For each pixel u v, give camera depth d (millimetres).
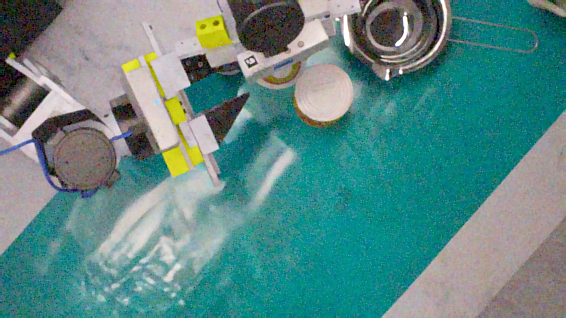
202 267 1146
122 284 1146
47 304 1144
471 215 1151
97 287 1146
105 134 858
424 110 1157
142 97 840
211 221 1150
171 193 1151
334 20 1162
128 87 846
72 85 1158
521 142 1155
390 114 1157
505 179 1154
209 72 920
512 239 1151
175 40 1161
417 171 1153
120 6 1163
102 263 1147
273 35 723
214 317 1144
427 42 1132
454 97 1157
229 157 1153
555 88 1159
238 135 1155
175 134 847
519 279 1112
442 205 1152
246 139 1154
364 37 1155
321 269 1147
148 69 893
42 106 841
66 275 1146
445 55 1160
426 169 1153
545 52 1161
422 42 1141
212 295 1146
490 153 1155
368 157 1154
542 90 1159
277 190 1151
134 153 905
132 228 1149
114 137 829
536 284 1042
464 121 1156
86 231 1149
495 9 1163
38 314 1144
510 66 1159
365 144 1155
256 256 1148
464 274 1148
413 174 1153
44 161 822
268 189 1151
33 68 856
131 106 898
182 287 1145
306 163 1149
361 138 1155
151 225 1149
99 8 1163
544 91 1159
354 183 1152
